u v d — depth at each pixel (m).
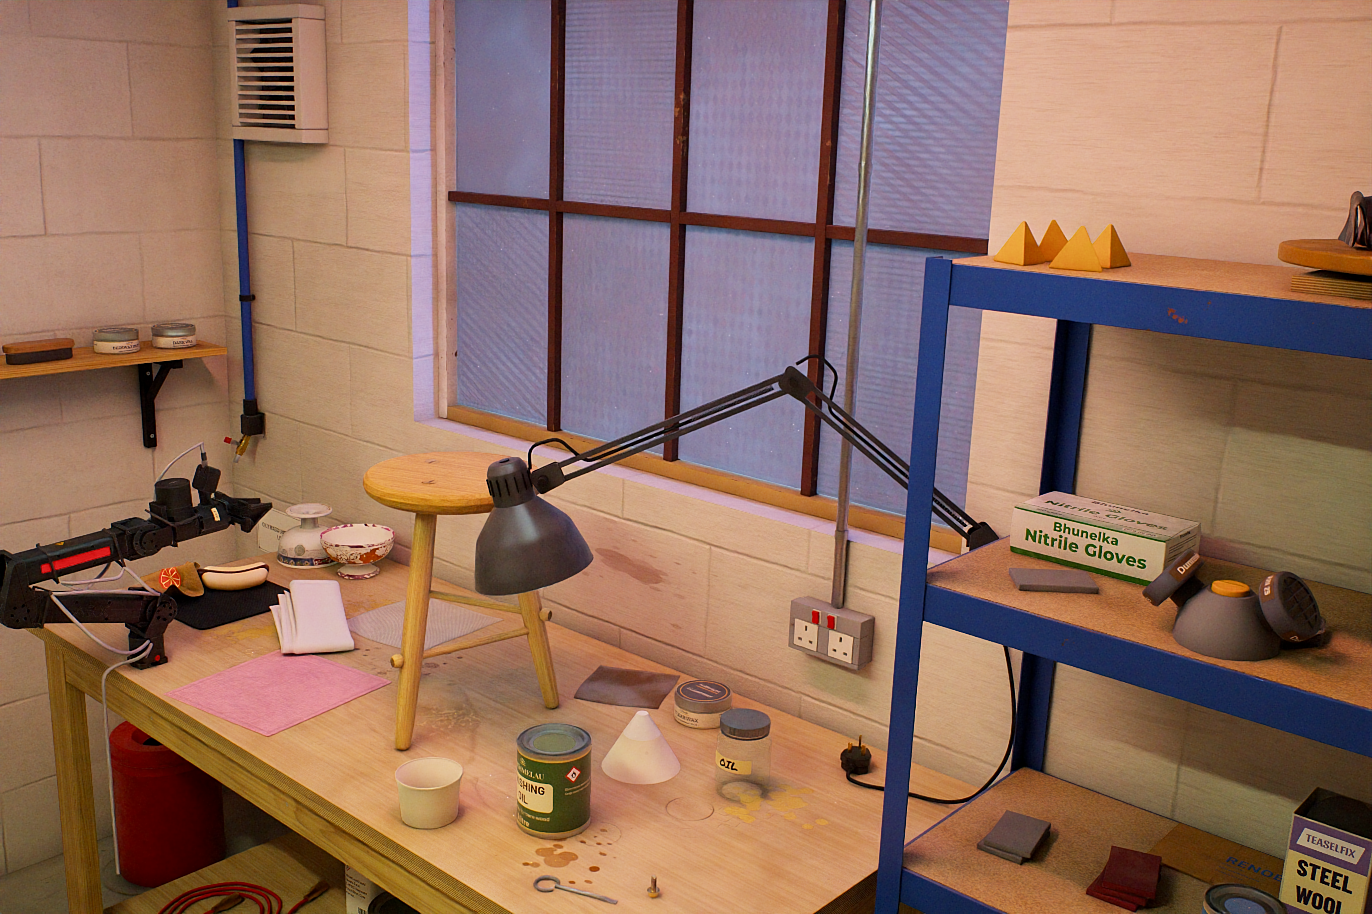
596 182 2.634
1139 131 1.803
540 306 2.801
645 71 2.503
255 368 3.411
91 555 2.337
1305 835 1.590
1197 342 1.796
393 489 2.109
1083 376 1.905
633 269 2.605
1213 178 1.748
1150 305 1.421
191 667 2.467
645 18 2.482
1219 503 1.811
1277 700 1.398
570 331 2.752
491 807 2.004
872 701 2.260
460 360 3.006
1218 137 1.735
